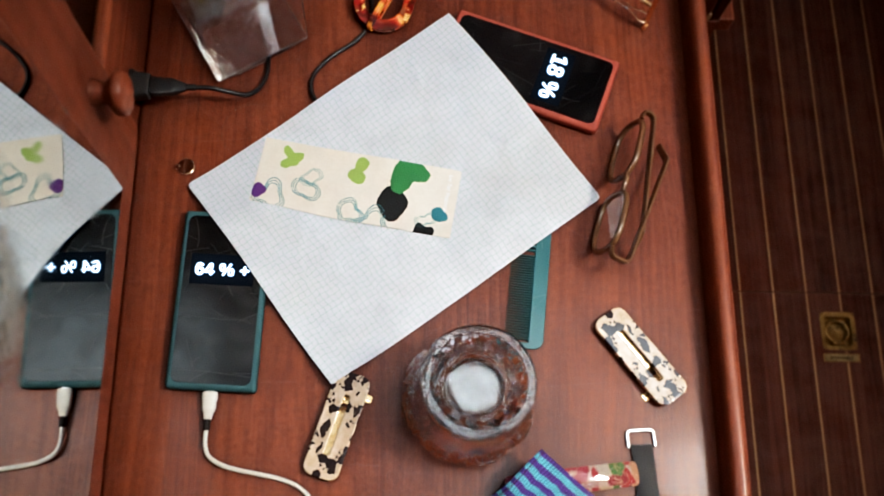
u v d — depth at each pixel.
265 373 0.612
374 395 0.607
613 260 0.633
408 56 0.672
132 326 0.621
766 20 1.609
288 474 0.592
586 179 0.651
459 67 0.665
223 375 0.601
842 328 1.463
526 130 0.656
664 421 0.601
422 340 0.618
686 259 0.633
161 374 0.612
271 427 0.601
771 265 1.479
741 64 1.584
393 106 0.661
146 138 0.662
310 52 0.681
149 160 0.657
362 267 0.632
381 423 0.602
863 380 1.424
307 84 0.674
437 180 0.650
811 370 1.429
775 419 1.407
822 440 1.398
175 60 0.680
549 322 0.621
